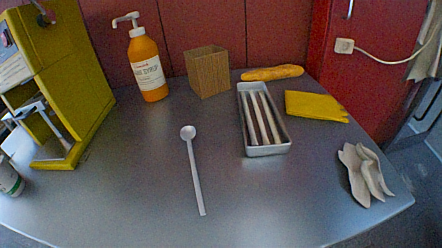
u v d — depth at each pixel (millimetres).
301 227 194
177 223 218
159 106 463
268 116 364
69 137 355
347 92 583
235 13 494
